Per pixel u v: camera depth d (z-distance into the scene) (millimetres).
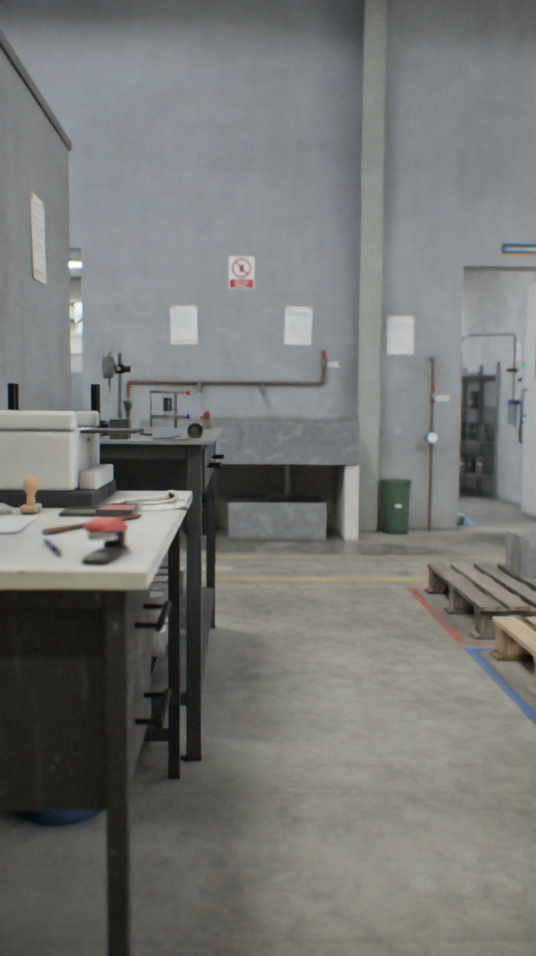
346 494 6548
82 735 1239
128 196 6897
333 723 2738
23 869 1859
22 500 1887
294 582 4966
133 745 1338
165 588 2910
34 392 3194
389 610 4289
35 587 1168
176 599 2277
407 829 2049
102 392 7015
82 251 6922
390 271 6997
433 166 6939
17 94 2928
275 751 2511
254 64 6841
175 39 6810
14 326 2905
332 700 2955
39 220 3252
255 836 2010
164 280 6956
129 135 6860
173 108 6852
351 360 7046
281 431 6477
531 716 2814
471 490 10780
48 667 1230
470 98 6904
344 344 7034
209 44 6820
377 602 4465
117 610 1193
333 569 5379
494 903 1744
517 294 9164
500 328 9748
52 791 1244
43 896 1757
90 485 1938
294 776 2341
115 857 1221
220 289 6973
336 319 7016
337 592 4702
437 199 6960
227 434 6469
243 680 3165
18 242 2952
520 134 6936
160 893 1771
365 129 6776
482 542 6527
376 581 5012
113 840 1219
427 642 3702
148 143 6868
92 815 2091
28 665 1229
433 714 2826
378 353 6917
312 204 6938
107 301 6958
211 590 3846
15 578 1166
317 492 7125
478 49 6875
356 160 6920
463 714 2828
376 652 3544
